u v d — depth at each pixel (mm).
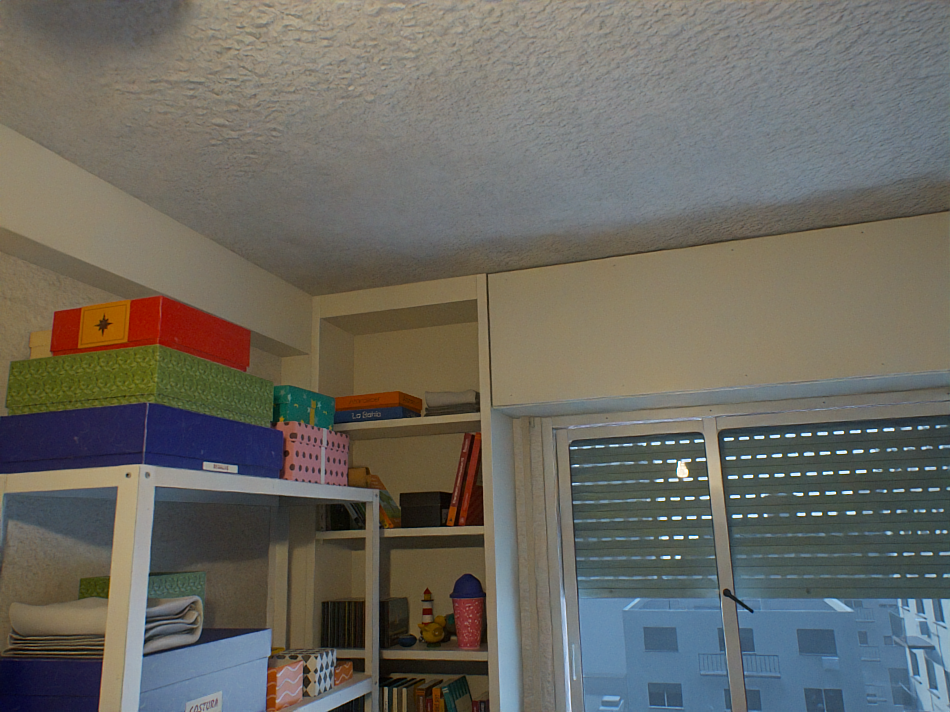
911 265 1869
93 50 1181
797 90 1343
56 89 1279
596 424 2283
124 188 1635
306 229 1875
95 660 1200
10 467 1287
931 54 1255
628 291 2073
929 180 1713
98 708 1183
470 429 2312
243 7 1094
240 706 1439
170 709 1265
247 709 1458
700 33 1180
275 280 2186
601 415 2277
